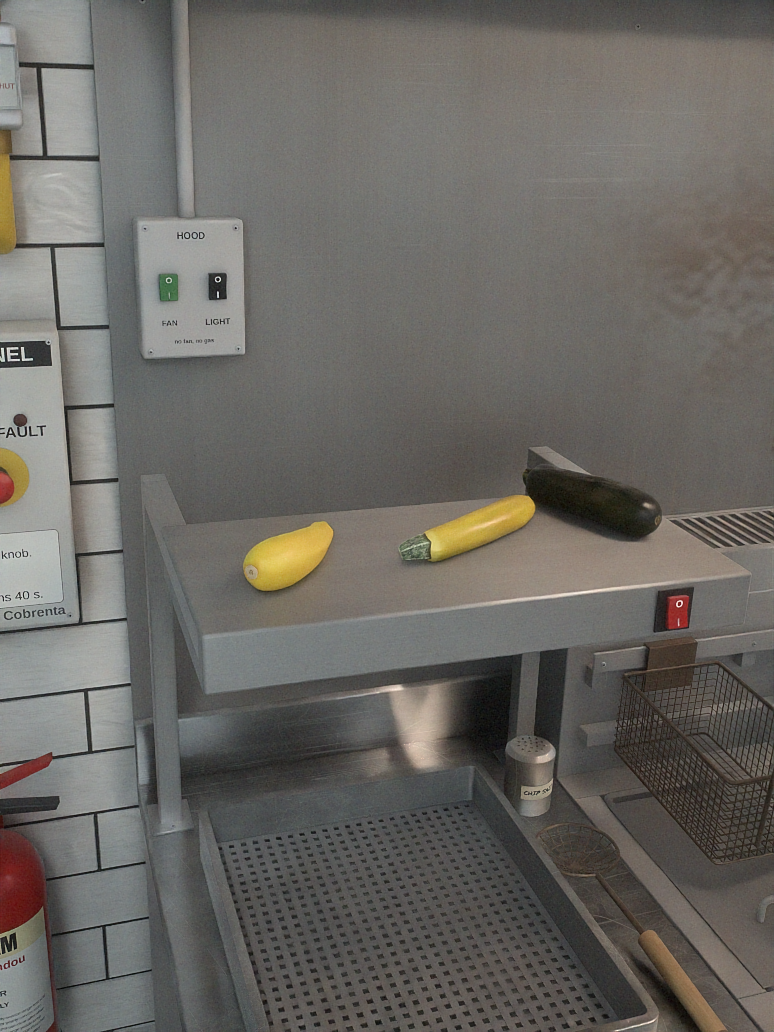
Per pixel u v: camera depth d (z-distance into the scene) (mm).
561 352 1625
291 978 1249
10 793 1598
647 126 1550
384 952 1291
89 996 1755
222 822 1467
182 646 1594
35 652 1538
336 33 1382
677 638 1632
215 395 1487
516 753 1556
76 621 1541
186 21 1302
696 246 1636
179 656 1598
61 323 1405
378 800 1534
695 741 1736
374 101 1423
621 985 1195
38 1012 1553
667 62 1528
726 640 1653
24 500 1372
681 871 1467
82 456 1469
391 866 1439
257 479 1545
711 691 1712
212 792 1614
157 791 1544
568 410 1661
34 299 1385
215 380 1480
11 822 1614
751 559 1650
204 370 1471
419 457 1610
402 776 1533
